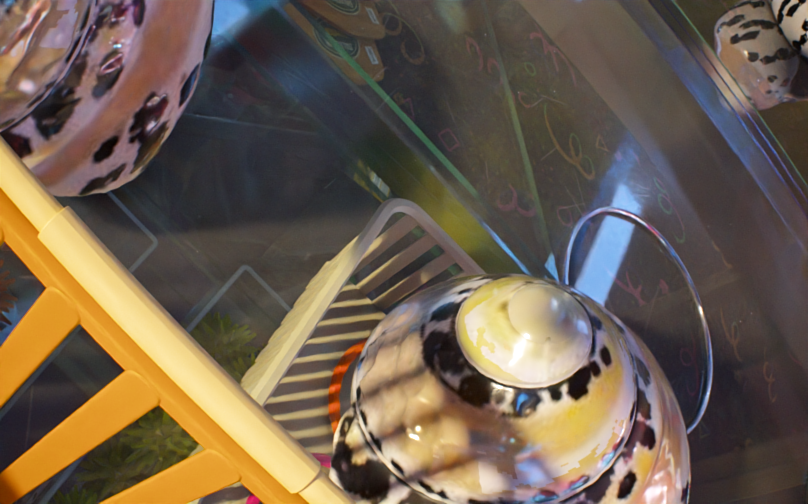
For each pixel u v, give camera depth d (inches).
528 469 5.26
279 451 2.95
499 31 79.28
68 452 3.53
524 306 5.32
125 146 5.66
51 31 4.44
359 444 5.92
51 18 4.38
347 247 13.46
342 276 12.00
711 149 14.99
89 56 4.86
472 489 5.34
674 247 84.97
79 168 5.46
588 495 5.42
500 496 5.32
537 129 76.97
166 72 5.58
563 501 5.38
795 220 15.49
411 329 5.95
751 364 87.42
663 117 15.06
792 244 15.39
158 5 5.23
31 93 4.59
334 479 5.95
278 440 2.96
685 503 6.17
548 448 5.25
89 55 4.86
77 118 5.10
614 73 14.96
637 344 6.25
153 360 2.88
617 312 74.54
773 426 86.35
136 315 2.81
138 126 5.63
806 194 15.76
